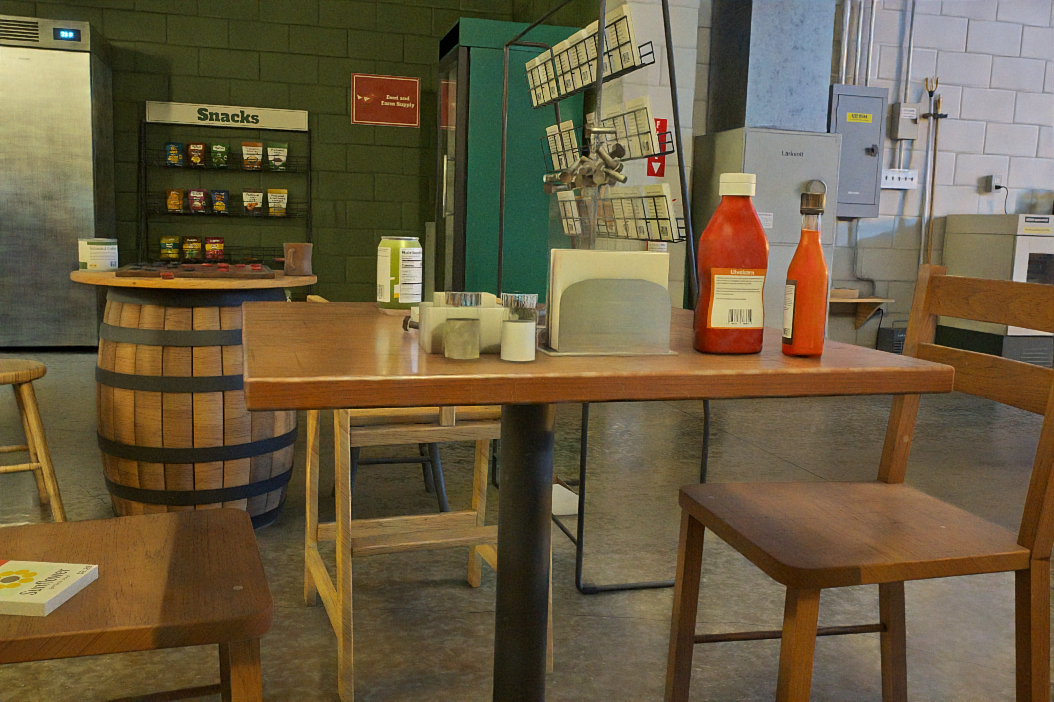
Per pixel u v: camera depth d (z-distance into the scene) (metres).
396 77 6.852
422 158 6.988
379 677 1.835
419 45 6.870
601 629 2.087
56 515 2.599
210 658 1.890
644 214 2.368
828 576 1.246
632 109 2.261
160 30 6.406
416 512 2.878
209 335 2.463
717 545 2.669
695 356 1.048
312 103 6.731
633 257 1.027
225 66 6.545
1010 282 1.471
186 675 1.817
